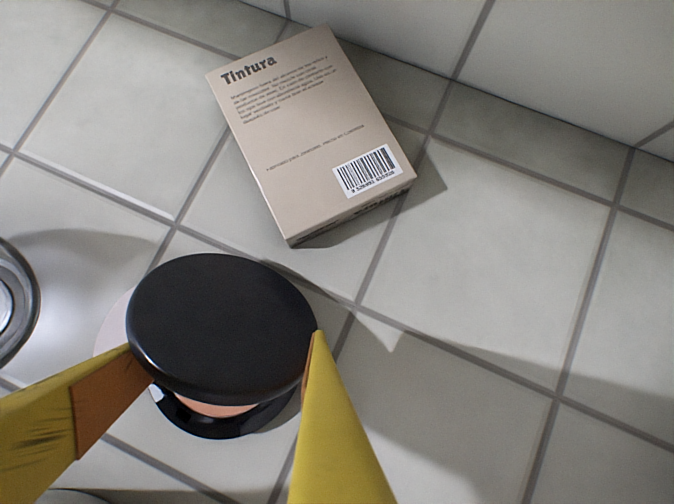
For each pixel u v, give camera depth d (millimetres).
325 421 79
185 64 227
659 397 182
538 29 170
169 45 230
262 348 145
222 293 159
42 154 215
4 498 81
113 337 177
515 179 208
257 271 181
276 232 203
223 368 131
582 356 187
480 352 188
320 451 68
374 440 180
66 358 190
